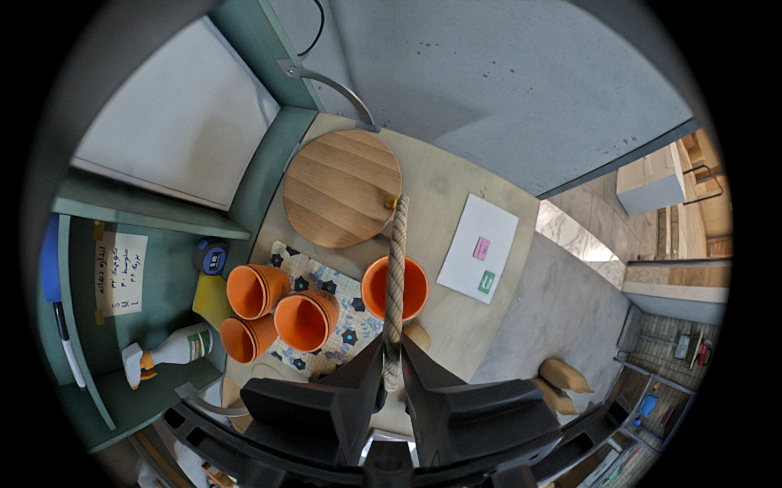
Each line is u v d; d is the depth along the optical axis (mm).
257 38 158
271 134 340
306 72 219
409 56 408
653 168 454
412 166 304
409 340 97
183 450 213
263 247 319
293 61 208
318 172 292
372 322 287
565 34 127
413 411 66
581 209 1010
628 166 789
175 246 252
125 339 136
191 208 248
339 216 283
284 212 320
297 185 294
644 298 601
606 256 939
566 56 169
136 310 170
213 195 276
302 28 281
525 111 390
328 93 524
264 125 319
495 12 180
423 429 50
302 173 295
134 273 167
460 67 375
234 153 284
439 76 439
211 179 259
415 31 317
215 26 112
